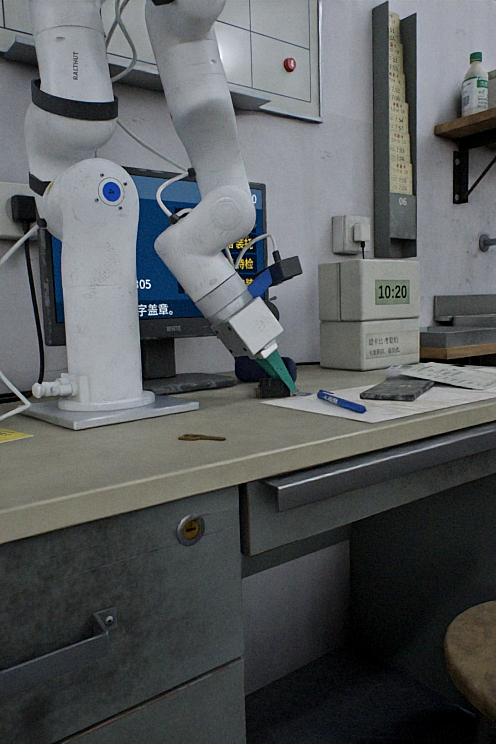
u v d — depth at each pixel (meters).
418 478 0.710
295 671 1.439
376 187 1.487
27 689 0.443
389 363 1.208
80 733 0.473
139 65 1.021
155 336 0.975
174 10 0.686
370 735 1.218
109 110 0.723
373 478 0.619
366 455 0.643
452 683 1.279
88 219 0.716
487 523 1.176
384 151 1.457
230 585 0.551
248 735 1.229
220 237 0.790
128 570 0.486
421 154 1.598
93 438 0.632
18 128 0.979
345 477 0.593
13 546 0.429
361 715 1.278
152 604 0.502
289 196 1.334
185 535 0.516
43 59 0.707
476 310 1.782
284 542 0.587
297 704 1.320
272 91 1.270
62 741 0.465
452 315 1.712
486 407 0.766
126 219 0.740
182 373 1.112
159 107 1.128
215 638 0.544
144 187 0.945
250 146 1.260
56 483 0.470
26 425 0.718
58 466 0.522
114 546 0.477
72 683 0.464
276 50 1.269
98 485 0.461
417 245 1.614
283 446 0.570
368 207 1.489
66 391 0.735
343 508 0.635
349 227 1.392
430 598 1.305
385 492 0.675
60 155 0.784
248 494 0.556
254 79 1.240
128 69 0.787
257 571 1.305
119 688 0.489
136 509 0.474
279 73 1.278
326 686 1.379
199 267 0.808
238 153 0.864
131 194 0.740
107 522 0.472
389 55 1.475
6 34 0.947
